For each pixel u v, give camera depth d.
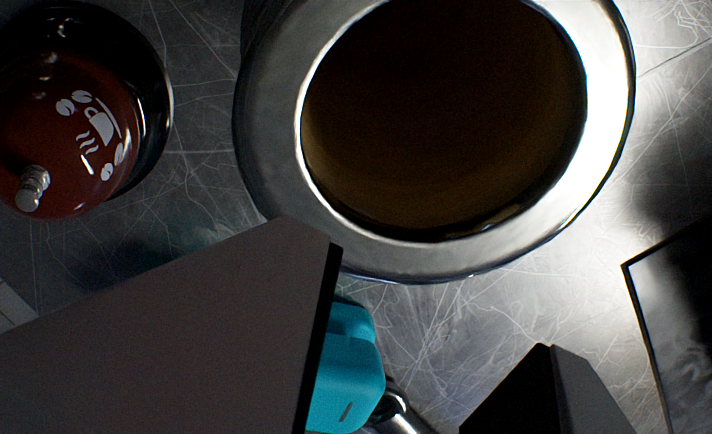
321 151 0.170
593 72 0.143
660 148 0.290
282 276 0.067
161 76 0.235
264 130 0.142
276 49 0.131
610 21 0.137
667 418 0.431
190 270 0.060
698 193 0.309
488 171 0.179
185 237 0.284
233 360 0.054
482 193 0.175
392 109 0.208
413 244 0.165
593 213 0.307
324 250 0.074
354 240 0.162
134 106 0.225
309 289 0.067
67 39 0.213
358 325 0.310
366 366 0.288
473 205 0.173
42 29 0.212
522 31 0.174
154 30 0.230
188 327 0.054
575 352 0.364
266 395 0.052
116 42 0.222
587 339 0.359
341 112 0.196
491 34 0.196
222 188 0.272
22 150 0.198
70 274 0.287
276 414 0.051
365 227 0.161
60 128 0.199
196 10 0.228
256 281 0.064
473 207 0.173
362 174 0.179
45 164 0.202
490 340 0.347
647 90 0.271
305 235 0.075
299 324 0.062
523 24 0.171
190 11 0.228
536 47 0.168
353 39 0.224
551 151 0.163
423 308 0.326
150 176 0.264
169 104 0.242
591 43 0.139
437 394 0.367
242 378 0.053
